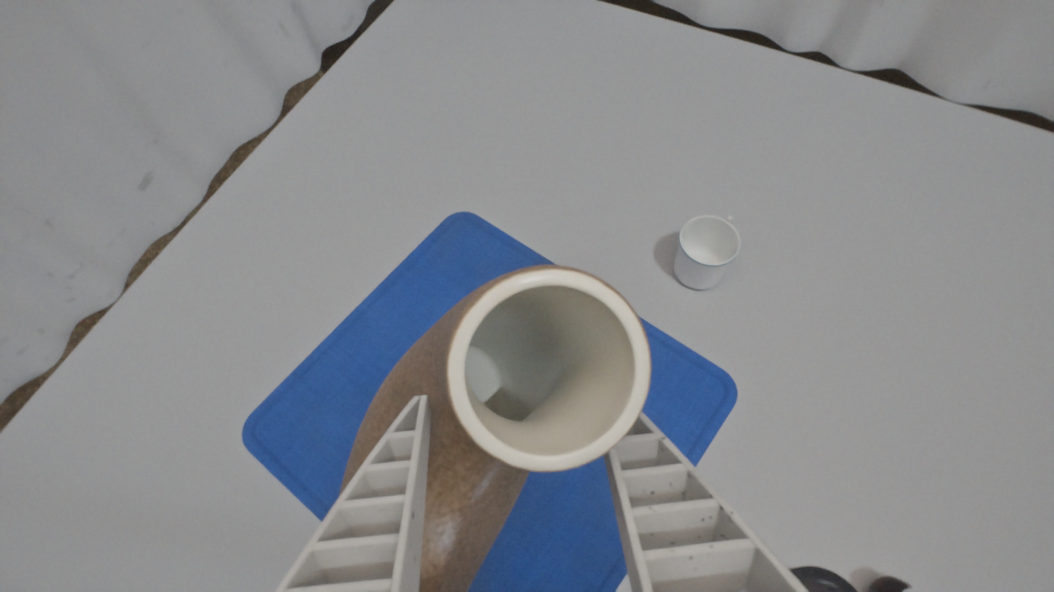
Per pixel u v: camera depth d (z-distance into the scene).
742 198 0.629
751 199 0.627
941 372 0.527
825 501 0.479
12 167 0.480
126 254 0.611
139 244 0.622
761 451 0.501
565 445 0.143
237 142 0.694
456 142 0.685
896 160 0.644
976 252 0.584
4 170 0.475
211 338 0.577
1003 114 0.789
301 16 0.709
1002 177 0.627
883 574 0.451
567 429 0.154
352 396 0.538
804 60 0.725
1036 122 0.778
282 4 0.664
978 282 0.568
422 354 0.225
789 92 0.700
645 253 0.601
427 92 0.727
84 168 0.532
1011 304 0.555
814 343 0.546
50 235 0.521
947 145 0.652
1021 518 0.465
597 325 0.164
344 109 0.720
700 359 0.539
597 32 0.766
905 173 0.635
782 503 0.480
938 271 0.576
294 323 0.581
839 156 0.650
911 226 0.602
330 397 0.538
